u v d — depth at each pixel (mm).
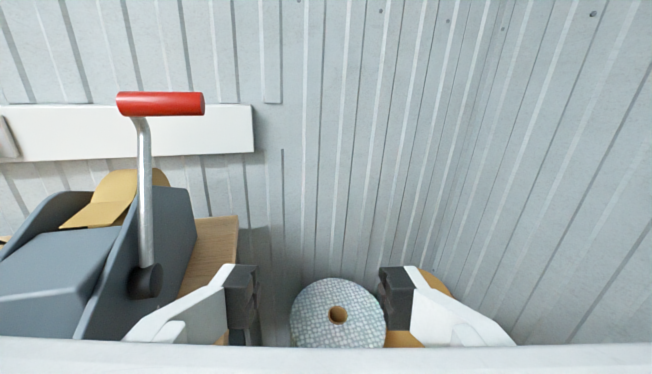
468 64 656
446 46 618
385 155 698
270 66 522
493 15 613
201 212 609
